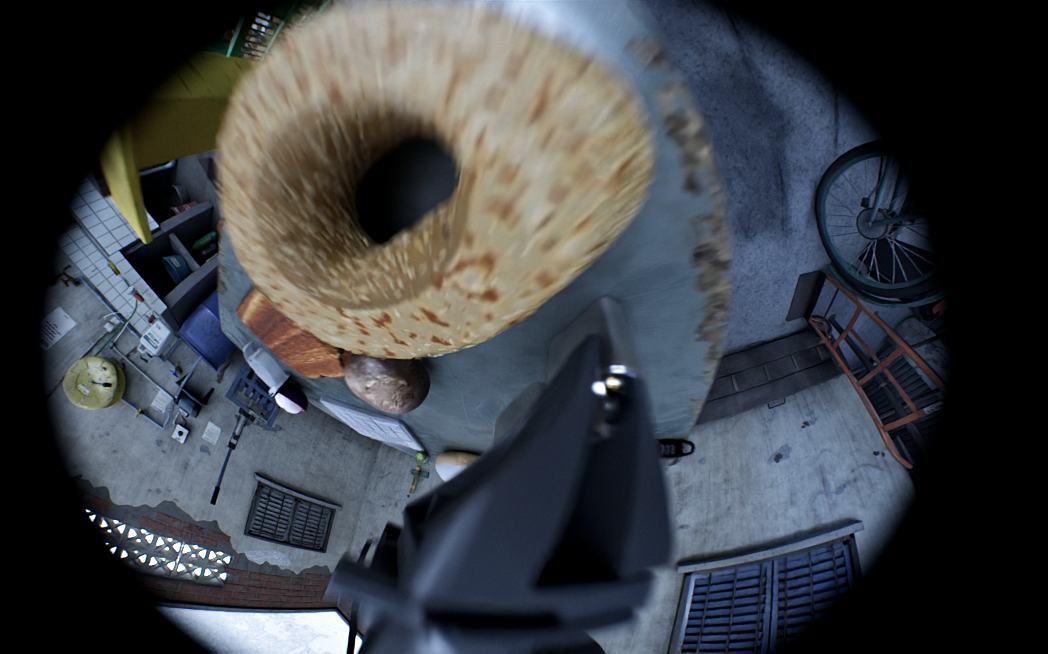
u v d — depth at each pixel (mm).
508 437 78
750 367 866
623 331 73
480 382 149
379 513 1489
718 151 297
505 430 107
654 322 89
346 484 1635
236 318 153
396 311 51
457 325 52
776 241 434
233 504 621
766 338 846
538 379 136
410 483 1639
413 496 1525
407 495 1553
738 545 320
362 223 72
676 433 188
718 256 56
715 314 76
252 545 522
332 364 142
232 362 1081
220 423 846
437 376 152
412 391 122
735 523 423
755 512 389
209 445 688
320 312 54
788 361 679
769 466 498
